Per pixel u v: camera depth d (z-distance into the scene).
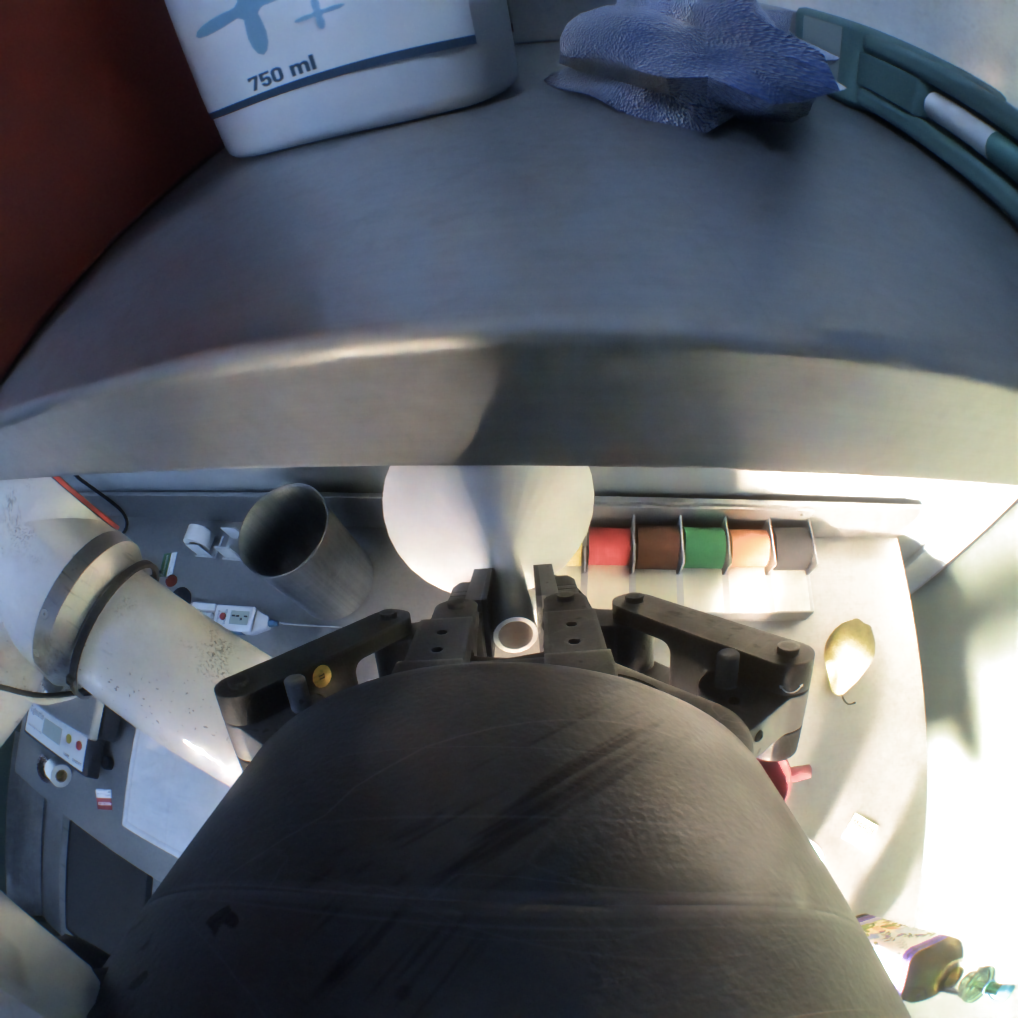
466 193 0.065
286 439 0.066
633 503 0.561
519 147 0.075
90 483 0.716
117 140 0.088
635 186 0.061
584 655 0.085
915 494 0.495
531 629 0.158
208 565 0.693
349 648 0.113
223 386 0.056
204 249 0.075
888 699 0.457
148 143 0.102
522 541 0.203
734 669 0.092
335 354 0.051
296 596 0.544
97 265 0.097
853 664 0.446
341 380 0.055
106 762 0.523
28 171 0.061
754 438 0.055
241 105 0.091
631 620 0.123
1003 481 0.052
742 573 0.546
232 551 0.665
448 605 0.136
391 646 0.127
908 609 0.506
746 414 0.052
